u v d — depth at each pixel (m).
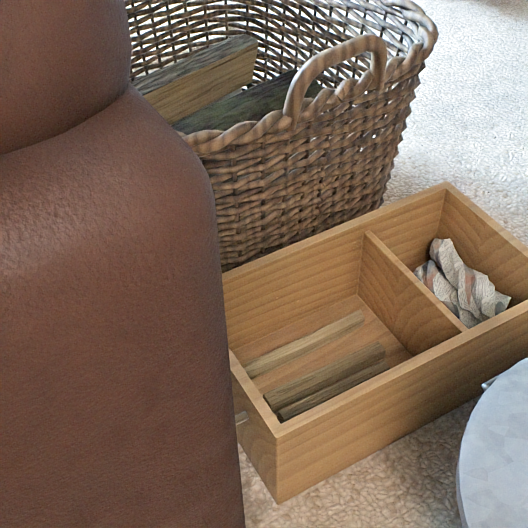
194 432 0.358
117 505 0.364
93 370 0.285
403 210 0.848
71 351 0.271
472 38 1.369
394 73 0.766
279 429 0.641
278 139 0.723
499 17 1.423
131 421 0.322
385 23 0.895
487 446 0.493
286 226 0.845
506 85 1.255
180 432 0.351
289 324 0.884
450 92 1.245
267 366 0.829
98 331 0.272
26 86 0.242
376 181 0.918
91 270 0.252
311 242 0.804
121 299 0.267
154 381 0.312
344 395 0.664
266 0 1.065
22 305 0.245
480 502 0.466
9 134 0.250
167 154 0.266
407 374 0.684
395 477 0.752
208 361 0.330
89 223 0.248
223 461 0.402
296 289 0.843
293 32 1.056
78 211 0.247
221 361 0.344
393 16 0.883
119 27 0.271
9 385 0.265
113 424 0.316
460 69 1.295
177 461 0.367
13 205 0.242
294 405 0.785
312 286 0.856
